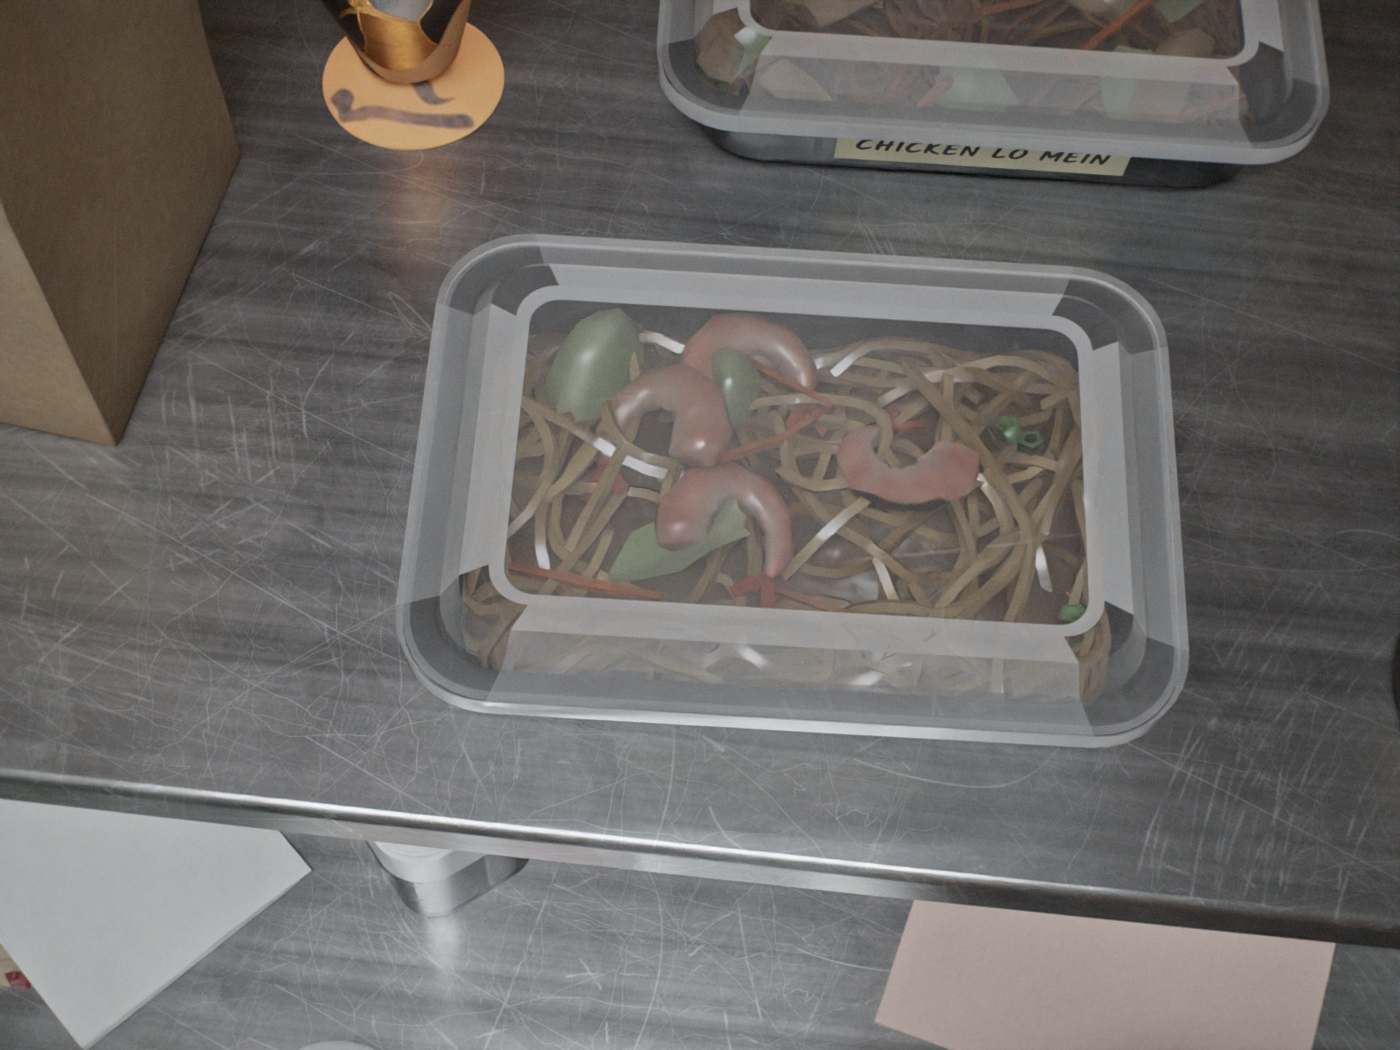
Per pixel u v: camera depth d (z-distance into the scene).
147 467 0.631
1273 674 0.610
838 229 0.681
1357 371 0.662
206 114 0.649
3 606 0.607
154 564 0.615
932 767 0.593
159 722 0.592
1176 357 0.662
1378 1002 0.784
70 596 0.609
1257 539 0.632
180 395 0.643
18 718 0.591
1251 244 0.684
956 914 0.792
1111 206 0.690
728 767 0.591
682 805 0.585
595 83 0.707
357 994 0.773
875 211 0.685
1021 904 0.589
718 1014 0.774
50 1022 0.764
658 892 0.796
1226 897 0.577
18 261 0.542
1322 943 0.791
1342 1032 0.778
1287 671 0.611
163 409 0.641
